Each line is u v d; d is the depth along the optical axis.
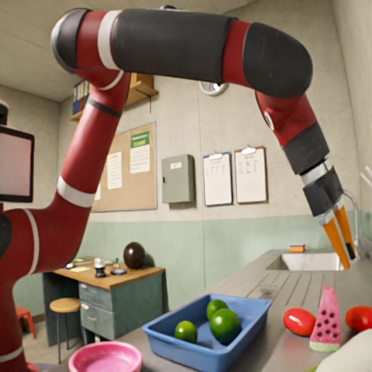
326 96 1.440
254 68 0.315
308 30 1.503
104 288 1.662
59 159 3.211
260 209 1.678
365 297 0.564
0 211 0.525
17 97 2.743
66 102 3.198
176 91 2.130
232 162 1.813
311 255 1.299
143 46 0.355
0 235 0.444
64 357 2.057
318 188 0.407
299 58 0.304
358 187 1.312
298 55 0.304
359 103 1.040
